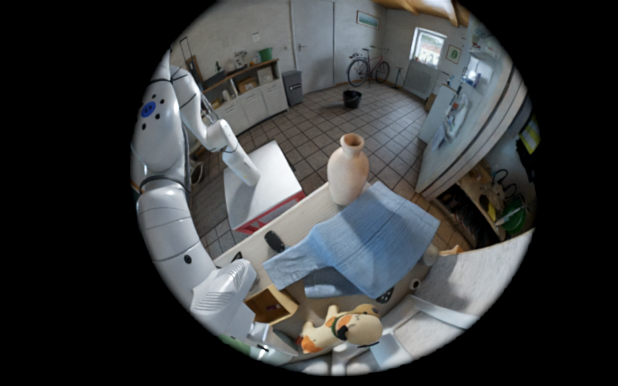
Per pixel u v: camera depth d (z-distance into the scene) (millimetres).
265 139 1453
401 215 215
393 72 2706
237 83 1152
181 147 69
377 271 161
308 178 1131
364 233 219
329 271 212
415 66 2165
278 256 209
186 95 109
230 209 432
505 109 170
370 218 239
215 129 263
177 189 54
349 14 1219
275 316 128
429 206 958
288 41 1241
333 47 1766
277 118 1739
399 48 2042
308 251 227
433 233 175
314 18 1077
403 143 1435
